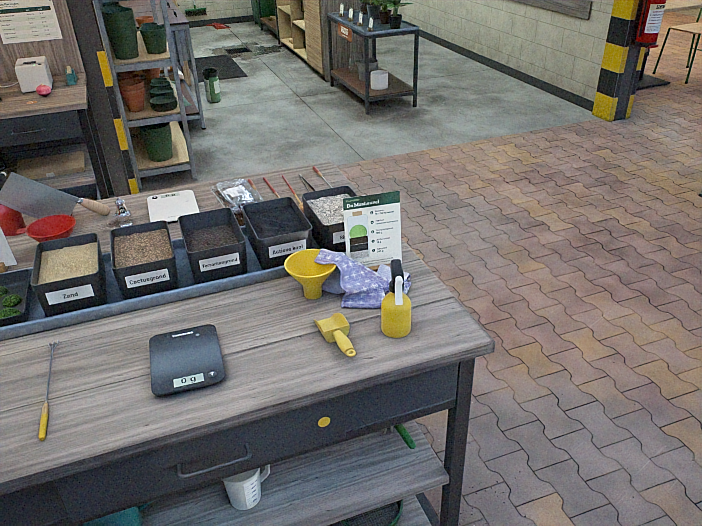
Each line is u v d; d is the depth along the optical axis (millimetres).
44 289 1426
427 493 2108
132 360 1352
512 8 6094
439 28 7534
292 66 6999
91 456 1130
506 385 2537
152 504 1573
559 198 3963
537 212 3812
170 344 1360
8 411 1234
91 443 1155
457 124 5199
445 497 1682
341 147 4846
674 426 2327
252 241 1679
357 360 1326
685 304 2966
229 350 1369
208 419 1195
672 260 3298
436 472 1626
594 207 3842
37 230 1727
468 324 1419
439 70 6646
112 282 1613
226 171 4517
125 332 1438
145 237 1636
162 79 4687
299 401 1244
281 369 1310
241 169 4540
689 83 5919
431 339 1378
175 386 1245
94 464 1140
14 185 1746
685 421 2346
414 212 3868
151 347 1353
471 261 3356
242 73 6771
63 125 3066
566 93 5601
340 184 2094
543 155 4569
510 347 2738
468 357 1359
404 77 6465
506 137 4905
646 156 4484
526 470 2176
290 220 1699
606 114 5115
